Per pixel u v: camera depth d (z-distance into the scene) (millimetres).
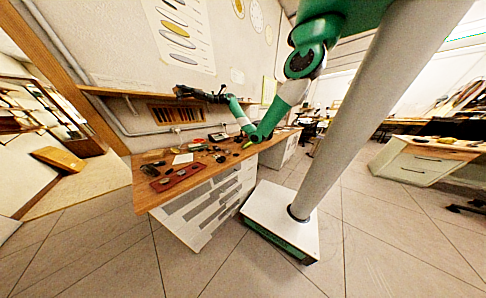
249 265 628
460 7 174
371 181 1350
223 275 591
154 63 604
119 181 1431
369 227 821
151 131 709
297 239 567
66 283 572
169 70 664
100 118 530
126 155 654
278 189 932
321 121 2562
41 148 1495
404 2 199
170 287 554
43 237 789
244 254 677
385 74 239
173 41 629
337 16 240
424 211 943
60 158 1578
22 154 1251
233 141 950
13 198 972
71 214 968
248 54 1068
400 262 631
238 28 893
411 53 211
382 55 234
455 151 975
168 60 643
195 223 518
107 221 900
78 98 466
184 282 569
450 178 1282
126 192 1228
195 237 563
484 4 1171
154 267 626
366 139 322
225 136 990
